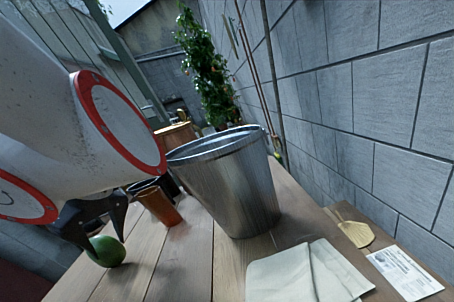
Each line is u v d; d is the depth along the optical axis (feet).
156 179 2.047
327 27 2.446
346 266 1.027
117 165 0.595
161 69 27.254
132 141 0.608
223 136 1.357
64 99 0.474
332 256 1.095
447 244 2.057
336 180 4.095
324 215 1.436
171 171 1.152
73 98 0.488
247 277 1.040
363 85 2.263
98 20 5.253
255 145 1.078
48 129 0.478
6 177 0.557
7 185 0.575
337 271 1.007
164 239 1.710
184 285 1.215
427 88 1.601
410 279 2.066
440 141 1.676
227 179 1.070
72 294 1.406
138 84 6.215
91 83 0.518
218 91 12.822
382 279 0.936
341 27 2.223
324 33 2.548
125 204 1.290
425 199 2.079
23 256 4.693
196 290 1.160
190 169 1.006
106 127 0.533
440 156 1.729
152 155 0.677
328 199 5.078
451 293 1.887
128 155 0.582
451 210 1.840
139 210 2.386
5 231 4.320
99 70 5.802
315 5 2.495
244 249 1.351
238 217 1.270
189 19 10.666
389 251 2.407
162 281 1.291
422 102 1.687
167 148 2.015
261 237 1.411
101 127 0.520
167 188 2.361
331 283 0.911
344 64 2.426
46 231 5.096
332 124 3.308
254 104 10.119
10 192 0.593
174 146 2.004
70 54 5.453
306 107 4.043
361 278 0.952
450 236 1.968
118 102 0.588
